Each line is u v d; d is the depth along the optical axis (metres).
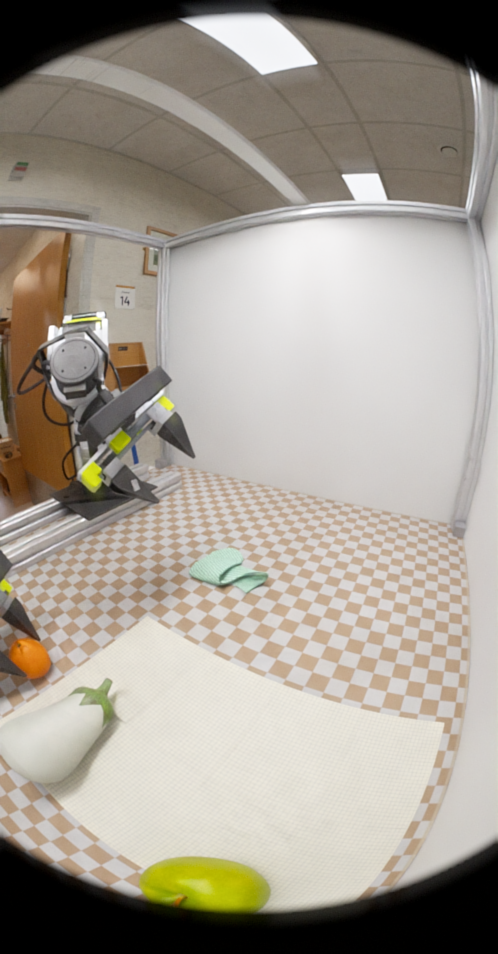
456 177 0.913
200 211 1.739
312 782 0.157
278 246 0.624
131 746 0.188
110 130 0.685
